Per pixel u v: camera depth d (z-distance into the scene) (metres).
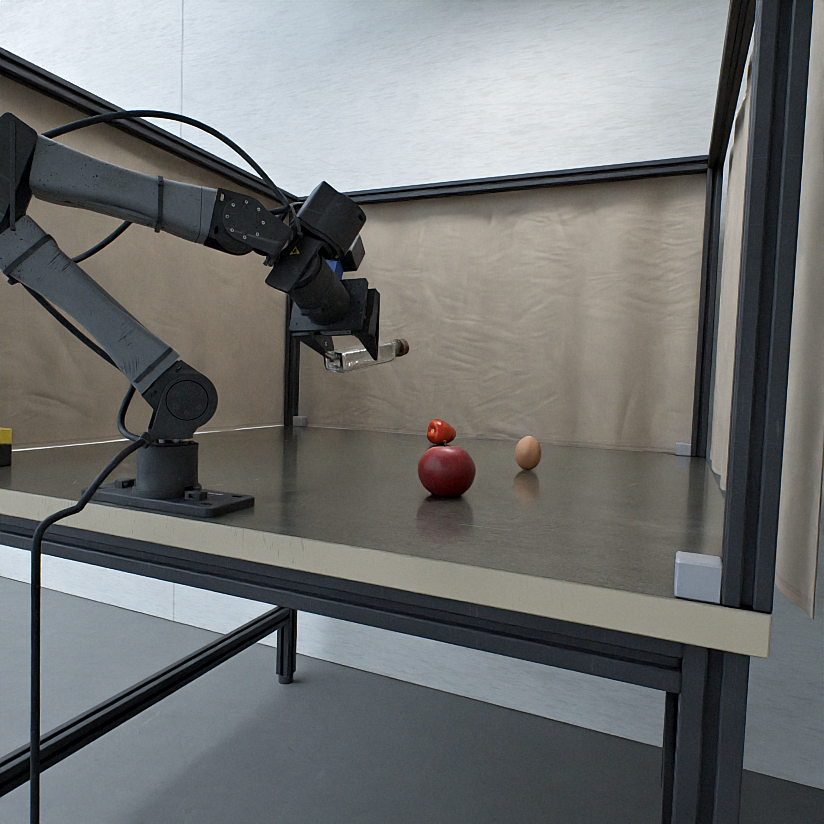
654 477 0.986
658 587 0.446
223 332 1.498
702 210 1.318
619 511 0.710
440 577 0.494
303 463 1.002
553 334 1.456
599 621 0.444
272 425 1.700
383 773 1.360
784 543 0.443
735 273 0.897
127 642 1.964
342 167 1.802
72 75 2.257
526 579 0.465
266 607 1.969
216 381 1.487
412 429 1.614
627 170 1.347
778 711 1.384
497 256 1.513
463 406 1.556
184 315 1.374
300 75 1.851
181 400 0.642
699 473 1.051
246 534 0.572
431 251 1.576
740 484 0.405
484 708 1.645
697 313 1.327
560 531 0.604
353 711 1.607
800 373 0.430
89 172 0.599
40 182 0.583
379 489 0.795
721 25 1.386
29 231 0.579
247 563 0.585
